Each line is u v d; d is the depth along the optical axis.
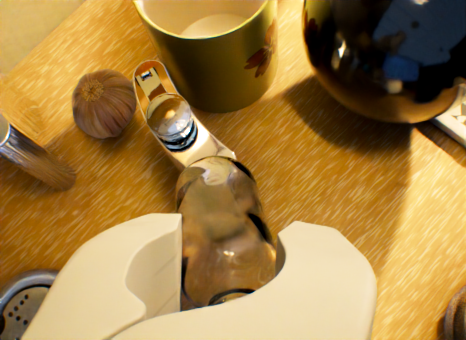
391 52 0.301
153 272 0.153
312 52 0.345
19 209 0.427
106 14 0.473
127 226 0.165
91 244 0.143
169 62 0.368
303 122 0.425
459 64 0.302
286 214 0.406
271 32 0.362
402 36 0.295
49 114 0.449
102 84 0.369
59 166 0.396
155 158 0.429
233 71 0.366
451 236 0.389
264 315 0.111
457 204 0.395
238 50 0.342
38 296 0.392
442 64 0.300
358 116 0.423
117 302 0.114
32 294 0.393
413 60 0.300
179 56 0.346
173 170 0.424
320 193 0.408
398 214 0.397
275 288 0.122
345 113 0.424
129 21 0.468
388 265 0.387
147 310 0.152
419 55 0.298
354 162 0.412
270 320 0.110
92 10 0.476
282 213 0.406
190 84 0.388
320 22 0.327
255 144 0.424
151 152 0.430
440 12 0.289
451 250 0.386
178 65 0.363
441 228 0.391
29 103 0.429
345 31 0.312
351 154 0.414
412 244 0.390
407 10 0.291
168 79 0.320
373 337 0.374
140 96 0.318
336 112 0.425
